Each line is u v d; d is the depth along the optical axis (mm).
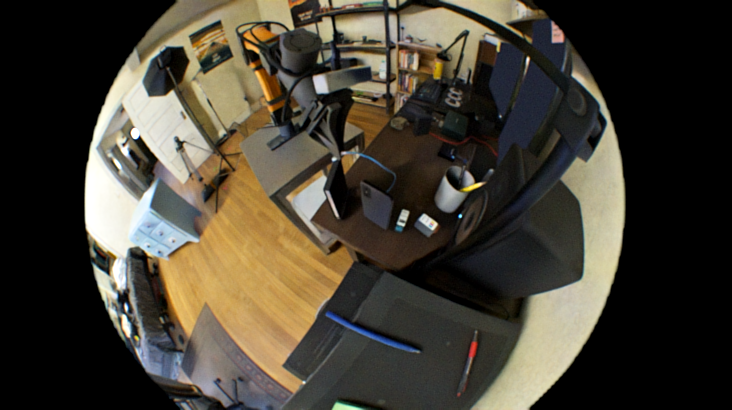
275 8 1141
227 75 1686
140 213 625
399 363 172
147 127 810
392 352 185
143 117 661
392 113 1957
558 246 89
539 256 115
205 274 1074
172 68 456
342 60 1595
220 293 989
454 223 400
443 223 404
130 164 1327
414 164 514
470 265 247
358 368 174
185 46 639
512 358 153
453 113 592
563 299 109
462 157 502
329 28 1423
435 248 374
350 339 203
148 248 804
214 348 694
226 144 2118
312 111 232
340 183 386
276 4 1060
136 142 1793
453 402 97
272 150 589
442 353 169
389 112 1974
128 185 1049
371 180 495
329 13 988
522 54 175
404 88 1581
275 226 1280
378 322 215
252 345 777
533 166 150
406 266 362
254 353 741
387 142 577
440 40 1043
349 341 202
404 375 158
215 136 2106
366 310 227
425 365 162
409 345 187
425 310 215
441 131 569
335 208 379
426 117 514
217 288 1010
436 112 643
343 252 1132
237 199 1477
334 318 216
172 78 500
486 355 141
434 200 441
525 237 122
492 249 180
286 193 527
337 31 1316
